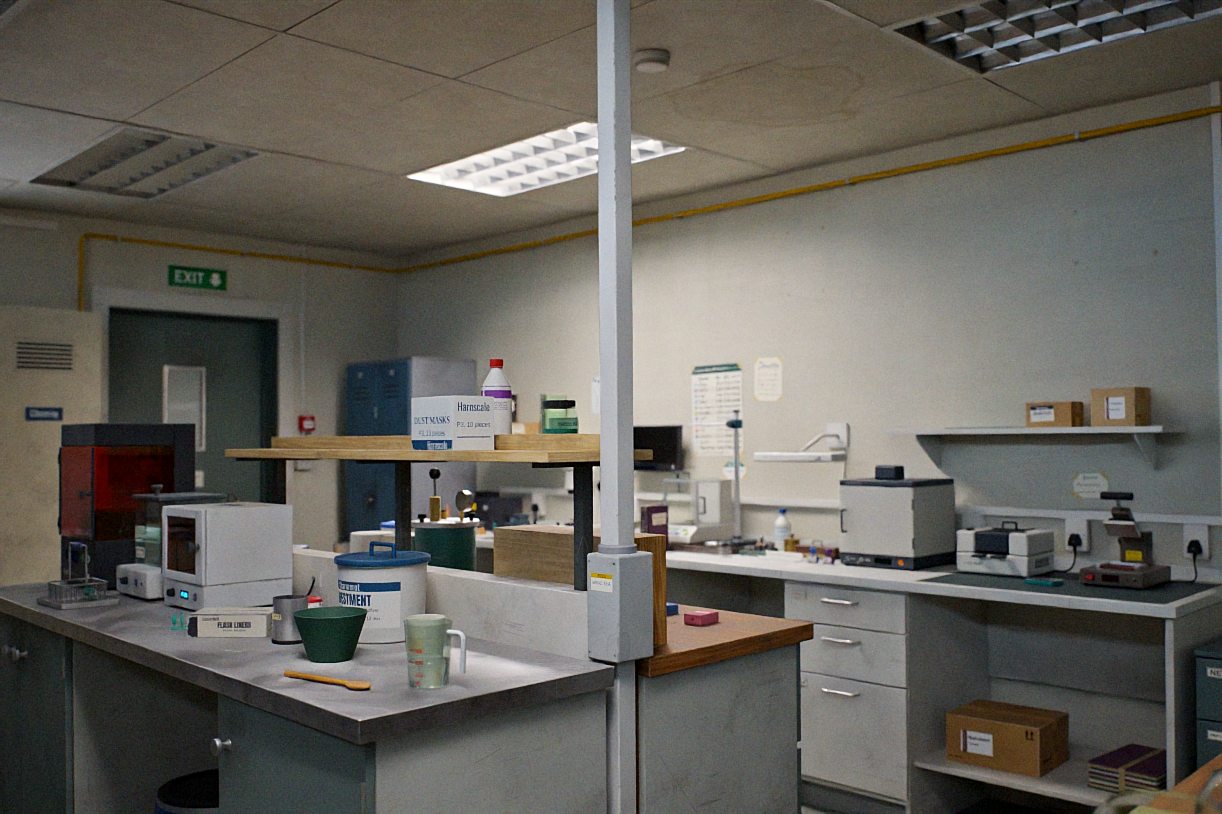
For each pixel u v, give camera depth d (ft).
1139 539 11.534
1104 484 12.377
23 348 15.763
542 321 19.340
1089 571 11.316
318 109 12.438
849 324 14.839
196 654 7.395
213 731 9.935
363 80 11.452
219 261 19.867
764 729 8.168
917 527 12.801
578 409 18.645
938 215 13.913
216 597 9.097
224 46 10.397
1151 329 12.040
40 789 9.482
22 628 9.866
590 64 11.023
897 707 11.965
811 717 12.766
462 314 21.003
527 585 7.672
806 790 13.025
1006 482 13.220
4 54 10.491
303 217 18.510
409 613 7.850
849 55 10.812
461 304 21.030
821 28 10.080
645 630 7.128
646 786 7.251
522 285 19.744
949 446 13.763
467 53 10.678
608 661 7.016
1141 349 12.114
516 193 16.772
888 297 14.416
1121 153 12.291
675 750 7.462
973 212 13.572
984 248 13.463
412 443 8.131
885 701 12.072
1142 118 12.129
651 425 17.057
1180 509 11.796
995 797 13.074
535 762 6.573
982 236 13.483
